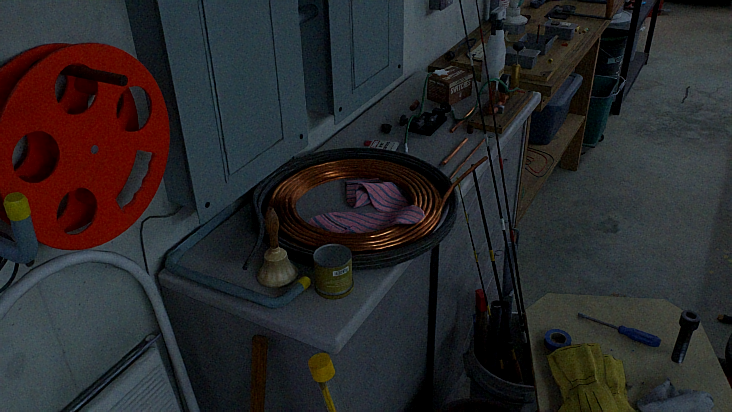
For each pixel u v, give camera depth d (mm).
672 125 3897
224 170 1313
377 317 1470
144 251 1305
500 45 1986
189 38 1140
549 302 1733
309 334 1184
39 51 973
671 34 5245
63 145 968
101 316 1255
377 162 1641
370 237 1373
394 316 1565
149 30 1125
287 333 1212
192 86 1176
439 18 2322
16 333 1096
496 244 2195
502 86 1864
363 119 1918
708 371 1521
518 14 2523
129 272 1259
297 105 1489
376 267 1320
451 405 1731
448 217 1423
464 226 1815
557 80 2200
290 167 1631
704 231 2993
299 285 1260
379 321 1487
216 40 1198
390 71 1862
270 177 1583
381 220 1460
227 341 1338
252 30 1280
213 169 1285
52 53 920
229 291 1260
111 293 1263
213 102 1235
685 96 4238
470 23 2605
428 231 1406
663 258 2834
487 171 1881
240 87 1291
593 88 3668
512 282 1854
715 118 3961
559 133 3147
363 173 1618
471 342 1928
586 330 1643
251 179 1404
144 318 1363
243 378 1377
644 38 5182
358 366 1443
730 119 3944
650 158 3570
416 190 1528
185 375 1425
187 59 1149
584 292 2661
